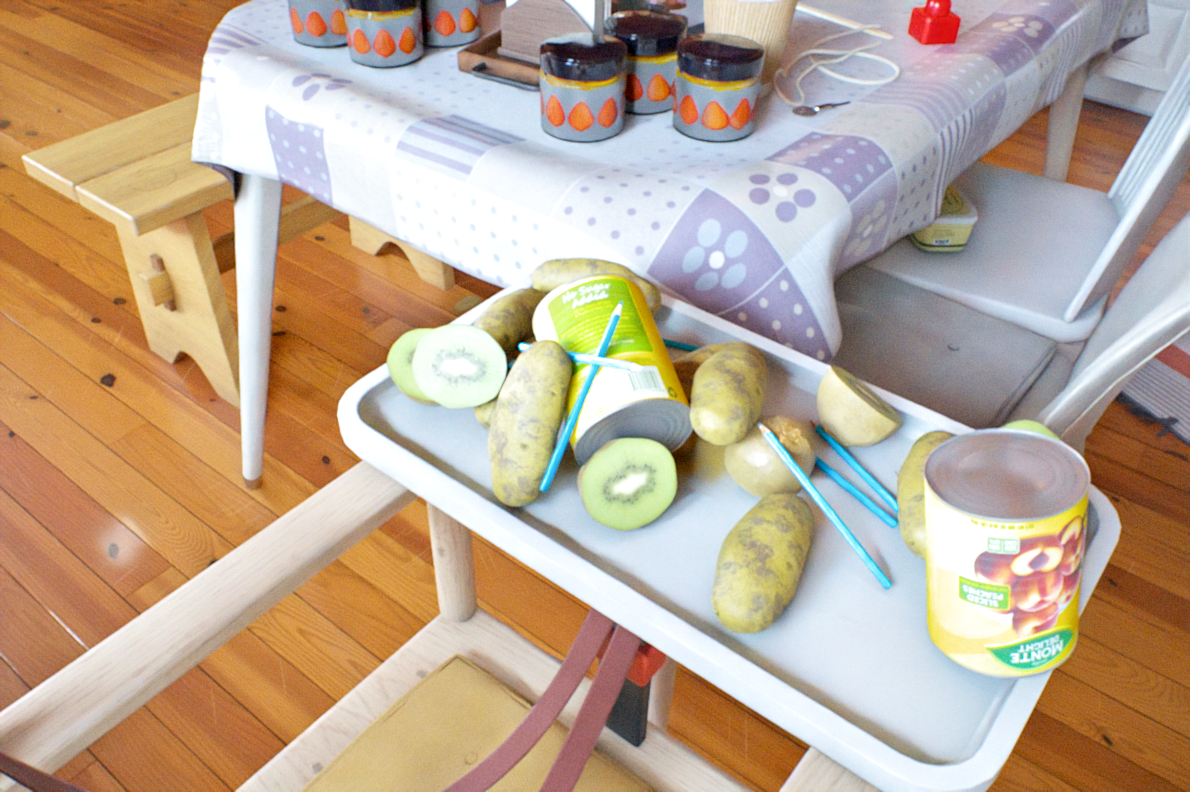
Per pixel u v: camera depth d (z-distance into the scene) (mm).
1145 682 1411
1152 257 1086
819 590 565
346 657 1418
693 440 660
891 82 1152
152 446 1749
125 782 1261
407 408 680
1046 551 464
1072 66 1443
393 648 1432
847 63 1198
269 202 1369
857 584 569
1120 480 1736
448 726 692
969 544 473
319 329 2031
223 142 1191
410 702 706
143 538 1582
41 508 1627
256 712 1345
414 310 2090
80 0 3575
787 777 1289
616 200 900
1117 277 1357
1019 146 2781
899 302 1249
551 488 624
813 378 702
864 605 557
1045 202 1582
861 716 502
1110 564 1584
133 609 1473
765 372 638
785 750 1319
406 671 744
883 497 621
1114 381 802
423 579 1532
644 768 687
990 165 1671
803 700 491
